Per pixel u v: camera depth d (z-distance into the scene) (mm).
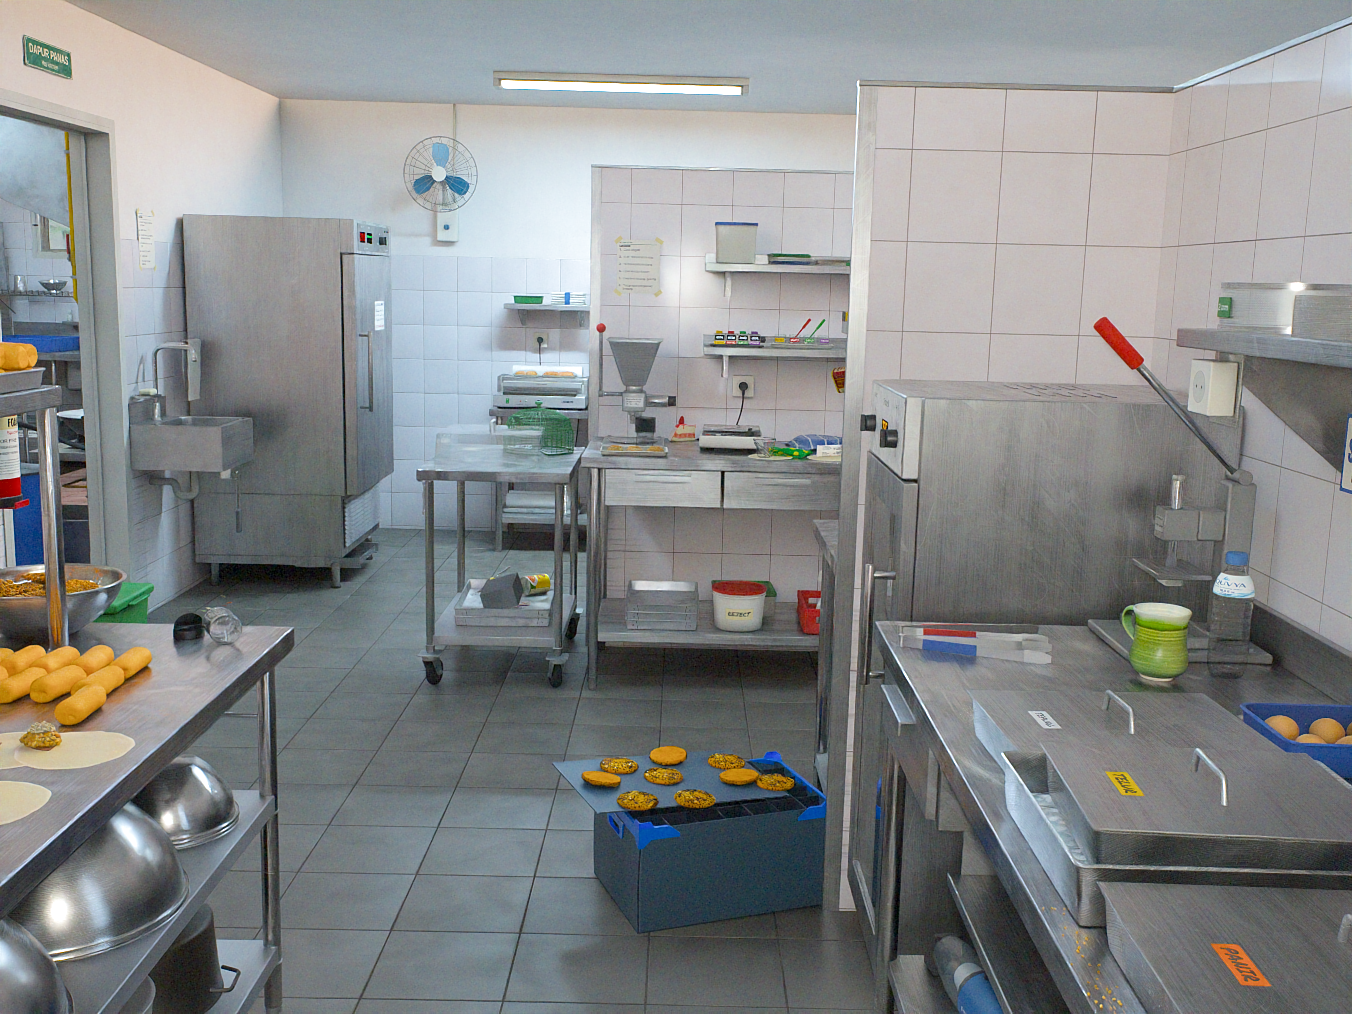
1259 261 2509
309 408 6336
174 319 6172
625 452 4864
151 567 5973
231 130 6896
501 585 5181
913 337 3060
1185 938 1193
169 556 6180
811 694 5023
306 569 6922
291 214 7803
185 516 6366
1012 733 1729
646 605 5010
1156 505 2563
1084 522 2568
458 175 7768
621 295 5372
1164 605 2246
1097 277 3038
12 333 10617
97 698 2092
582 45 5664
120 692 2200
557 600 4929
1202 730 1763
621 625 5085
